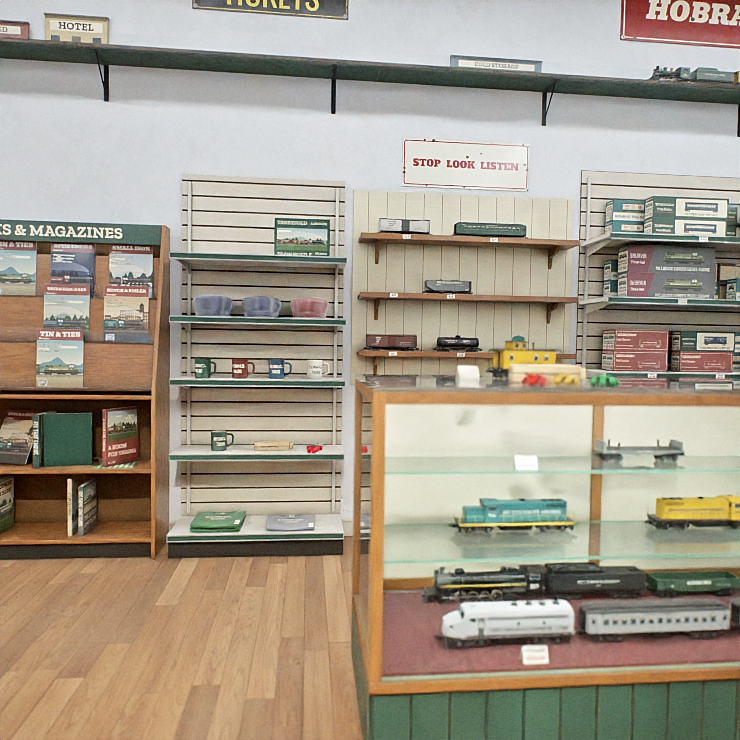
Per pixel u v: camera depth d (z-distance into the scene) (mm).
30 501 3260
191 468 3340
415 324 3440
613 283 3440
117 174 3249
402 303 3428
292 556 3103
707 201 3347
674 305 3478
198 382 3033
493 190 3468
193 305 3140
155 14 3236
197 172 3292
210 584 2726
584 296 3530
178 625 2328
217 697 1861
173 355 3319
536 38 3458
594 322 3556
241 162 3315
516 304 3497
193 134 3282
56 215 3226
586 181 3509
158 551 3110
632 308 3570
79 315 3101
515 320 3501
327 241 3230
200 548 3061
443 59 3407
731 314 3637
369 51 3363
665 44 3540
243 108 3304
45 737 1661
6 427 3181
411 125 3404
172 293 3305
